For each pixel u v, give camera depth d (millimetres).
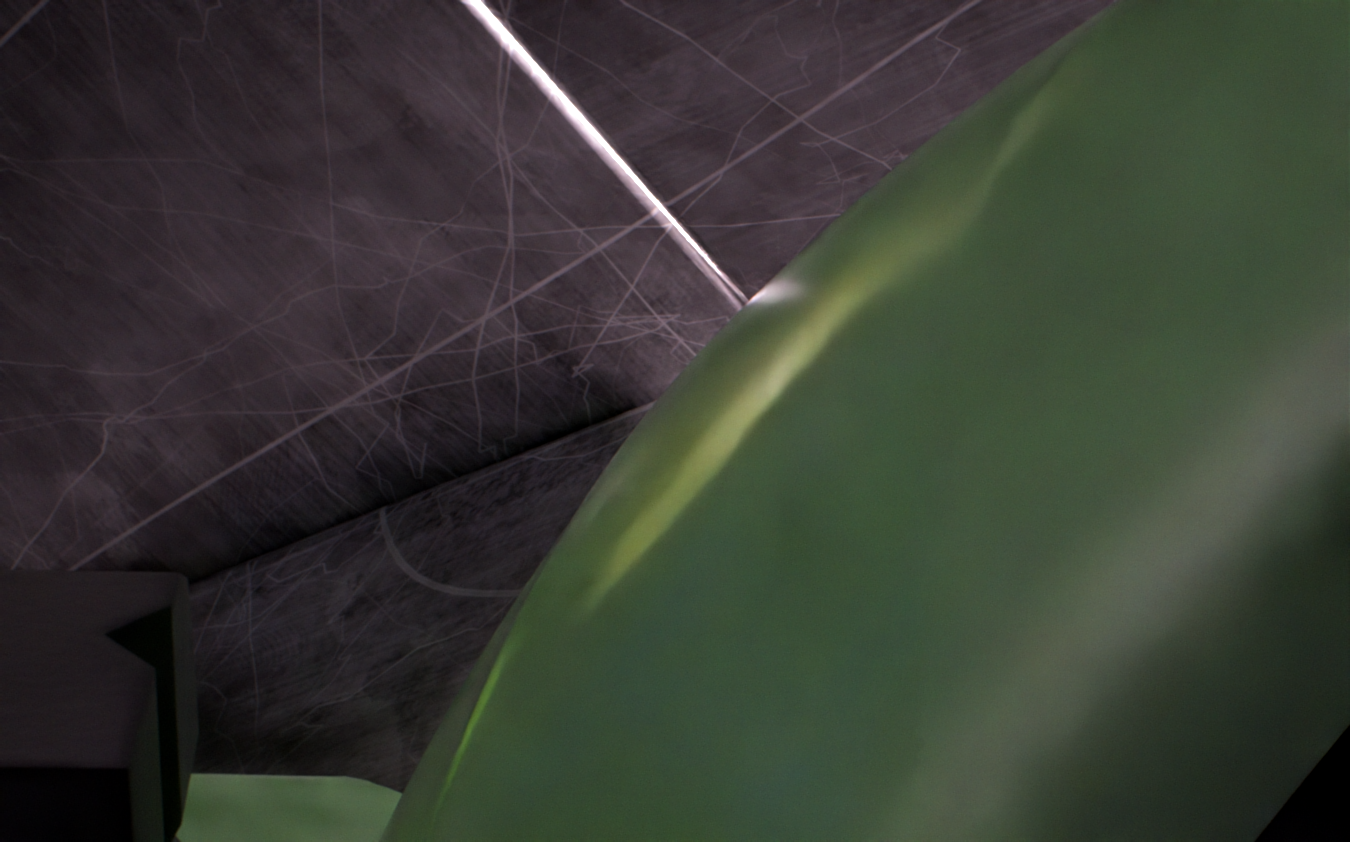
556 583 99
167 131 503
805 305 97
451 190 505
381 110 494
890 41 472
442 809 95
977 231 90
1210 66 90
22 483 572
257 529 572
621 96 486
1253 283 81
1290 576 72
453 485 551
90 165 511
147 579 93
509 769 92
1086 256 86
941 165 98
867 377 89
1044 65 101
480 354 532
